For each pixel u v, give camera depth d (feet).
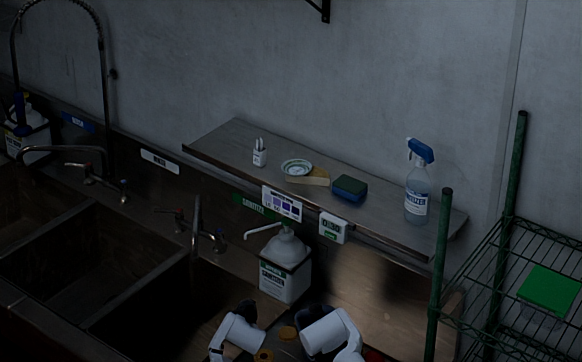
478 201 7.720
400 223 7.614
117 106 10.287
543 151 7.174
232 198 9.496
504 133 7.325
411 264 8.427
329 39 8.091
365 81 8.009
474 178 7.663
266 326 9.234
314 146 8.653
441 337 8.396
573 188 7.126
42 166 10.903
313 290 9.128
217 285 9.497
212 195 9.679
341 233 7.451
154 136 10.070
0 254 9.283
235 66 8.924
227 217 9.655
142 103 9.997
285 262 8.652
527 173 7.333
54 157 11.115
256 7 8.486
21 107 9.680
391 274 8.502
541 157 7.204
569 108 6.910
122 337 8.888
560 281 6.341
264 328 9.263
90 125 10.572
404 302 8.526
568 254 7.363
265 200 8.025
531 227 7.488
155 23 9.414
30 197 11.143
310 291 9.110
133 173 10.393
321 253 8.955
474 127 7.487
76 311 9.855
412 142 7.424
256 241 9.505
